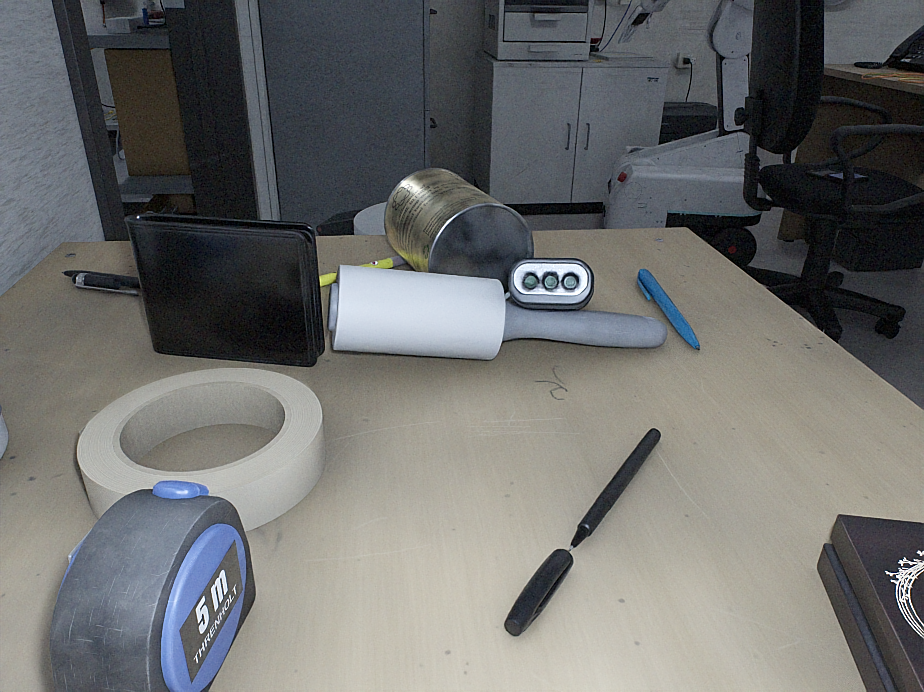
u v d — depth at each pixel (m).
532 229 3.280
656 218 2.759
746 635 0.268
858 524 0.279
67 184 0.717
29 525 0.316
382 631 0.267
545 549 0.307
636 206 2.750
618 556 0.304
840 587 0.274
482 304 0.427
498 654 0.259
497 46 3.128
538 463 0.362
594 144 3.312
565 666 0.255
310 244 0.422
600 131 3.288
